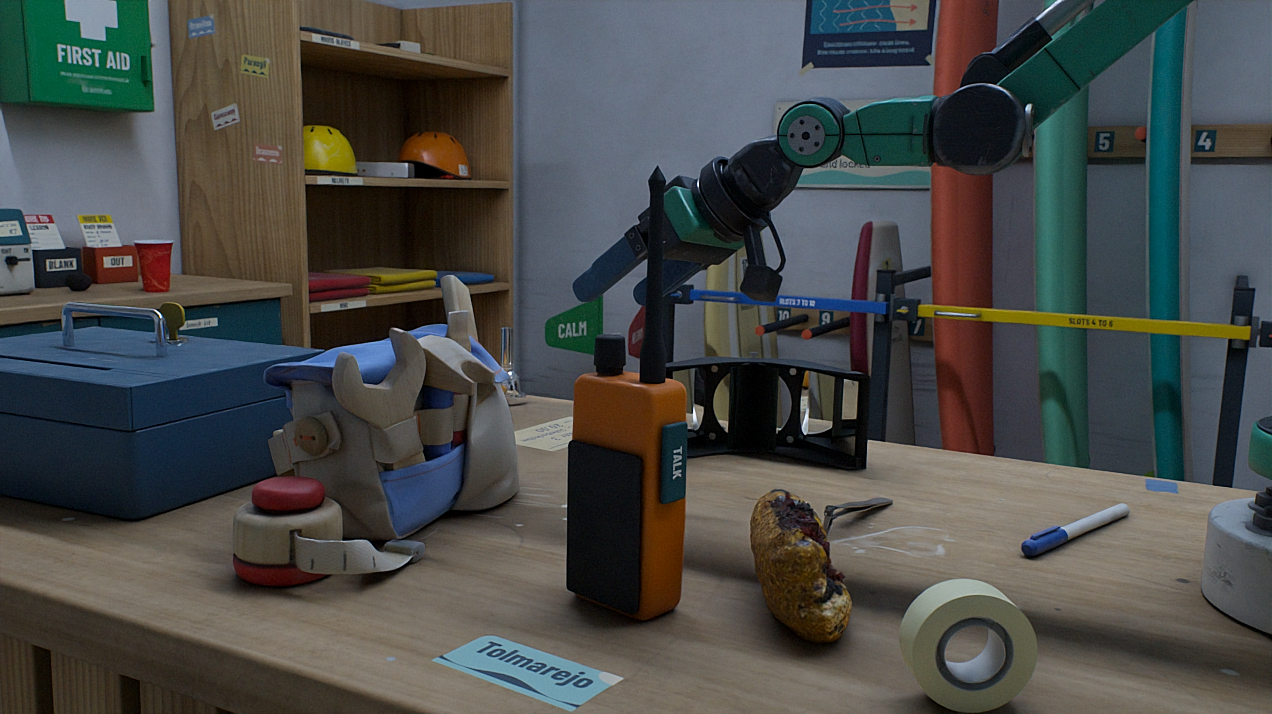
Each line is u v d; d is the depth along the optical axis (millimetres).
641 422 547
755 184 691
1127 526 752
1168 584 642
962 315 2650
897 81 3423
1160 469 2687
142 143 2719
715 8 3683
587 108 3974
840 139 663
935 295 2852
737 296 2969
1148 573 660
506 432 769
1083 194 2977
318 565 597
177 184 2818
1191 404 3146
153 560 648
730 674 509
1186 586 640
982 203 3054
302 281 2650
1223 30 2989
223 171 2728
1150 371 2661
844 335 3615
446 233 3514
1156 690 505
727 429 1025
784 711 475
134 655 562
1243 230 3027
